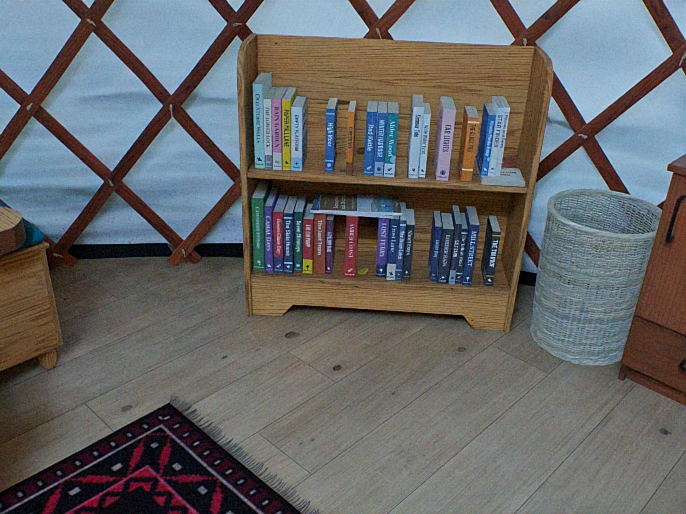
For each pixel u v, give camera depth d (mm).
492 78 1914
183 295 2189
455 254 1971
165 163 2242
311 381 1828
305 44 1904
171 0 2010
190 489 1480
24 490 1458
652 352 1764
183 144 2212
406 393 1797
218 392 1775
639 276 1802
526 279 2318
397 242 1972
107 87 2105
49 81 2027
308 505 1451
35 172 2198
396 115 1803
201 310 2115
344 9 2007
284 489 1496
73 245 2346
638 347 1787
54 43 2031
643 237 1723
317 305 2074
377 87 1946
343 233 2168
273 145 1871
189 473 1519
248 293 2058
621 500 1501
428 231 2145
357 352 1950
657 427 1714
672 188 1596
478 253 2170
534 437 1667
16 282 1658
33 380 1793
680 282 1654
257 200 1948
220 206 2263
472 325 2071
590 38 1924
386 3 1989
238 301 2168
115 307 2114
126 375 1824
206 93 2137
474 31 1983
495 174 1876
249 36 1861
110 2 1949
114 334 1987
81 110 2124
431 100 1953
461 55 1890
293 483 1512
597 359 1919
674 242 1633
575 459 1606
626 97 1910
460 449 1622
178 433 1625
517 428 1693
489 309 2041
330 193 2046
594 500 1498
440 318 2121
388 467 1564
